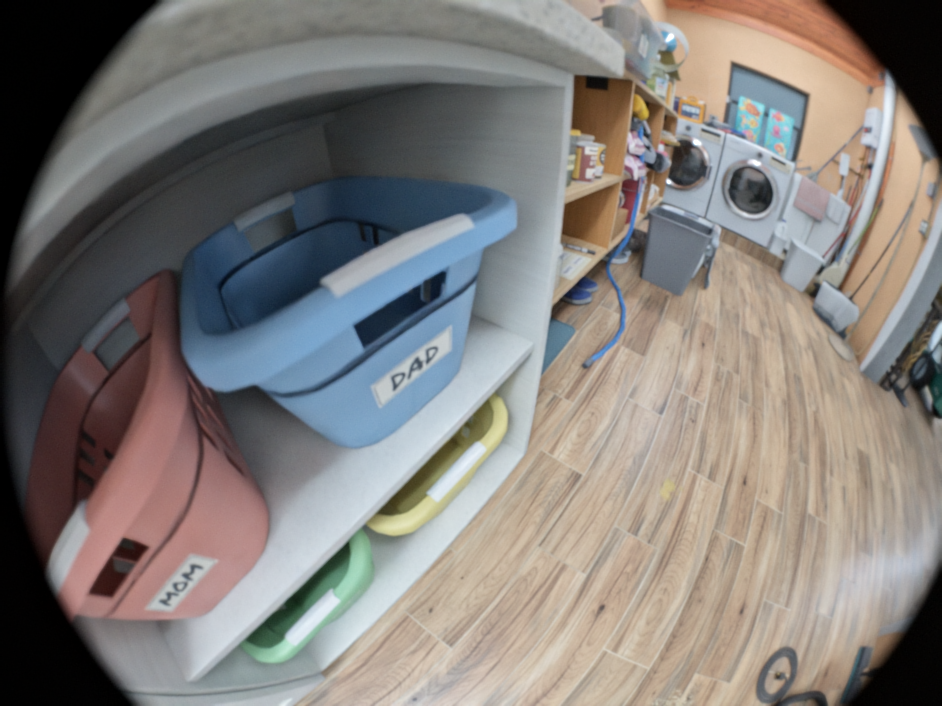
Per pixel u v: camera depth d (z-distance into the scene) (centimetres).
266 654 22.5
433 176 38.0
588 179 69.6
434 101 29.0
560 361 113.0
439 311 29.0
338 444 33.5
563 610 56.2
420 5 5.4
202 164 25.3
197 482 14.9
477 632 53.0
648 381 105.4
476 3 6.1
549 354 115.1
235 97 6.0
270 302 48.2
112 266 20.6
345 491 30.5
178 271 33.8
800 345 120.7
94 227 12.3
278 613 36.7
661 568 60.4
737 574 53.8
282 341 14.2
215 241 34.6
